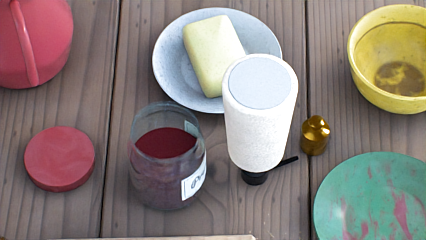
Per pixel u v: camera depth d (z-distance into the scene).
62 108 1.285
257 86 1.092
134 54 1.327
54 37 1.251
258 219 1.208
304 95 1.297
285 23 1.355
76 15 1.359
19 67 1.248
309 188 1.246
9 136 1.264
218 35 1.287
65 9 1.269
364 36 1.286
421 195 1.216
